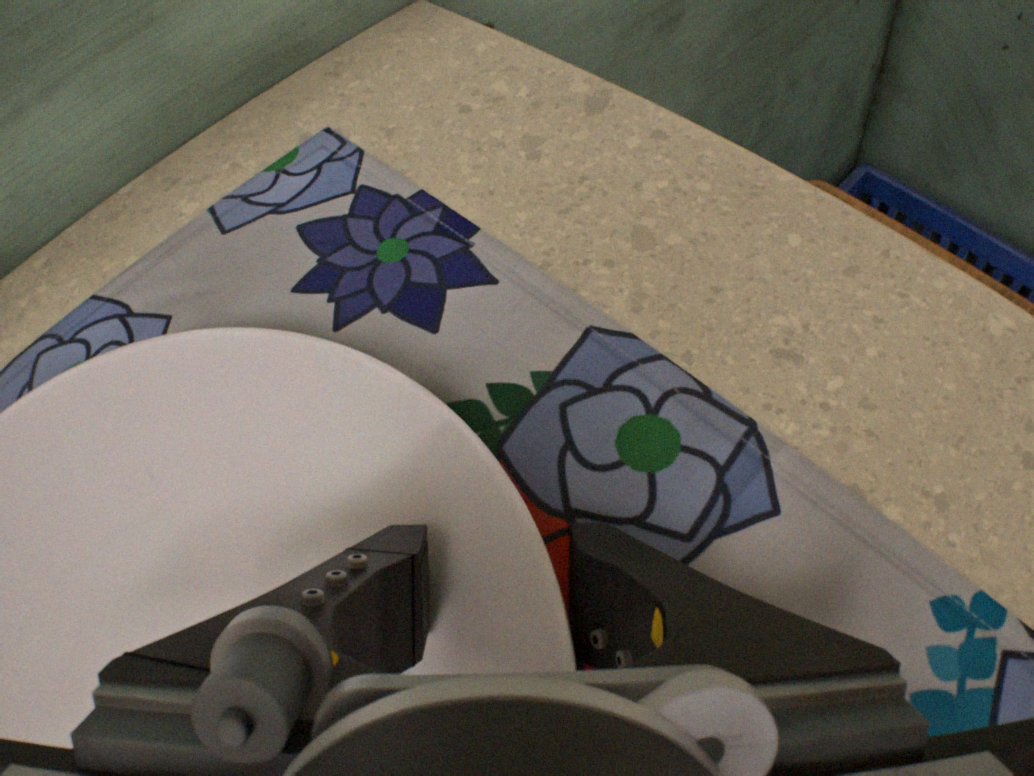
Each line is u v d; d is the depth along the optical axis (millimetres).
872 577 180
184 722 90
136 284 274
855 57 824
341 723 70
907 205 986
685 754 67
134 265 280
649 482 203
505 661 156
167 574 196
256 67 328
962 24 774
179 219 293
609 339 231
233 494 202
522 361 231
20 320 275
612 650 147
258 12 311
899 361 214
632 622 139
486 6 403
